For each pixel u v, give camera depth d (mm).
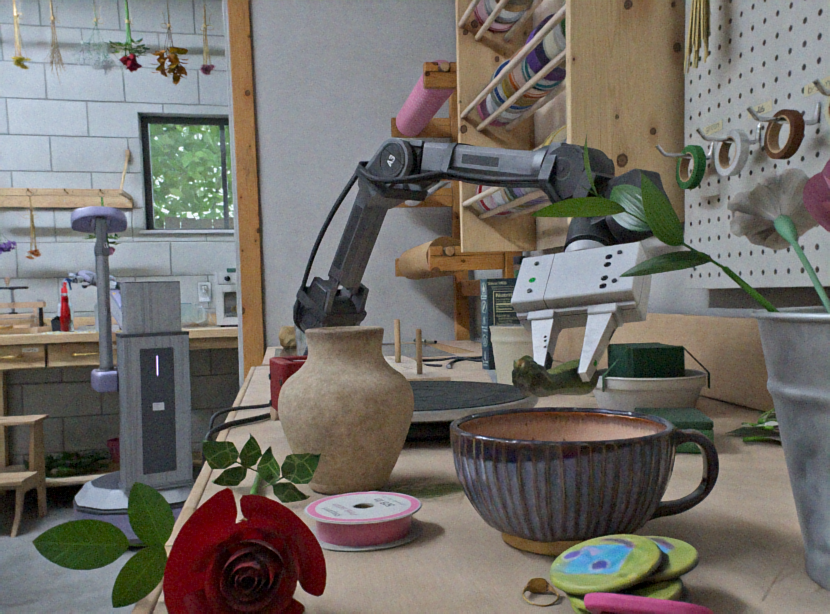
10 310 4766
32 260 4776
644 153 1239
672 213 491
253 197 2698
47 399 4809
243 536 429
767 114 1025
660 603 307
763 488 677
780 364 456
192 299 4919
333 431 652
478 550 528
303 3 2723
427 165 1126
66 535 456
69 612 2911
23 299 4775
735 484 691
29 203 4746
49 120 4772
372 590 464
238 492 703
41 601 3032
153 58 4852
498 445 493
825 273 926
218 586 417
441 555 520
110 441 4748
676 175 1170
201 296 4920
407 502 575
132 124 4842
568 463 478
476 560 509
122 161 4838
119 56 4822
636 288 870
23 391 4788
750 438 862
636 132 1236
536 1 1729
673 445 516
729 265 1114
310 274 2748
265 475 650
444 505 638
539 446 481
